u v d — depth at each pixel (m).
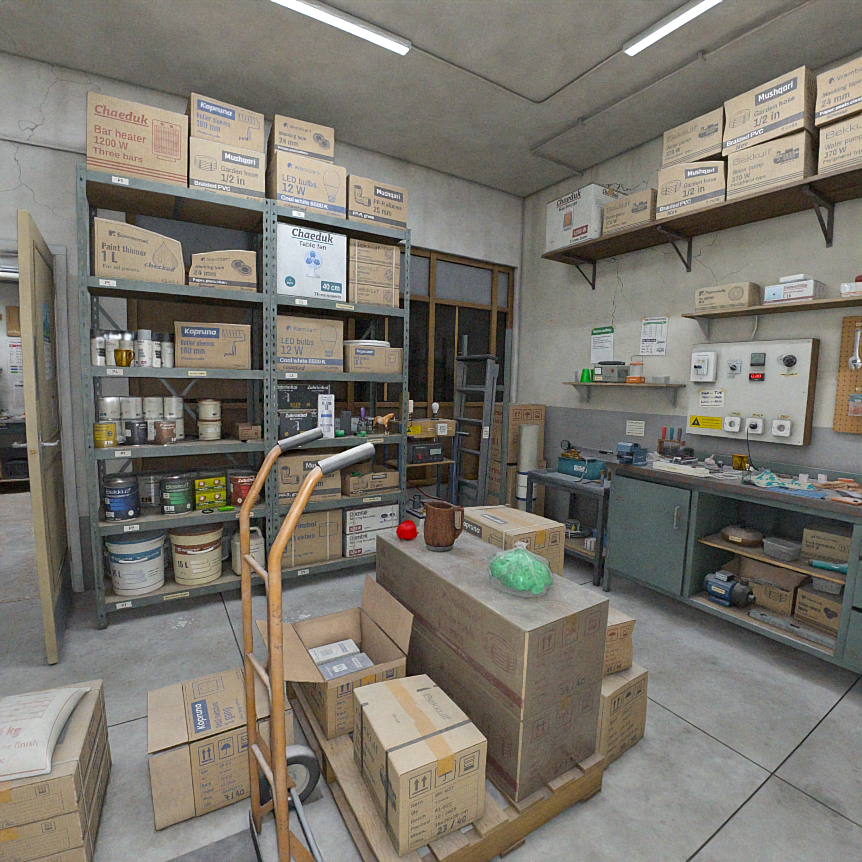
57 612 2.086
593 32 2.155
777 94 2.143
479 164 3.602
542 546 1.920
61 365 2.556
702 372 2.752
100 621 2.298
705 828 1.294
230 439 2.737
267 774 1.135
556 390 4.000
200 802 1.308
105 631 2.290
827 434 2.350
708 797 1.403
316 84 2.624
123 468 2.750
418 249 3.780
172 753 1.270
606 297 3.521
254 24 2.145
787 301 2.331
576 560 3.456
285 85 2.632
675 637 2.377
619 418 3.465
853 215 2.203
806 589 2.185
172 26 2.142
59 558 2.280
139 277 2.309
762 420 2.498
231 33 2.203
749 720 1.749
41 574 1.935
